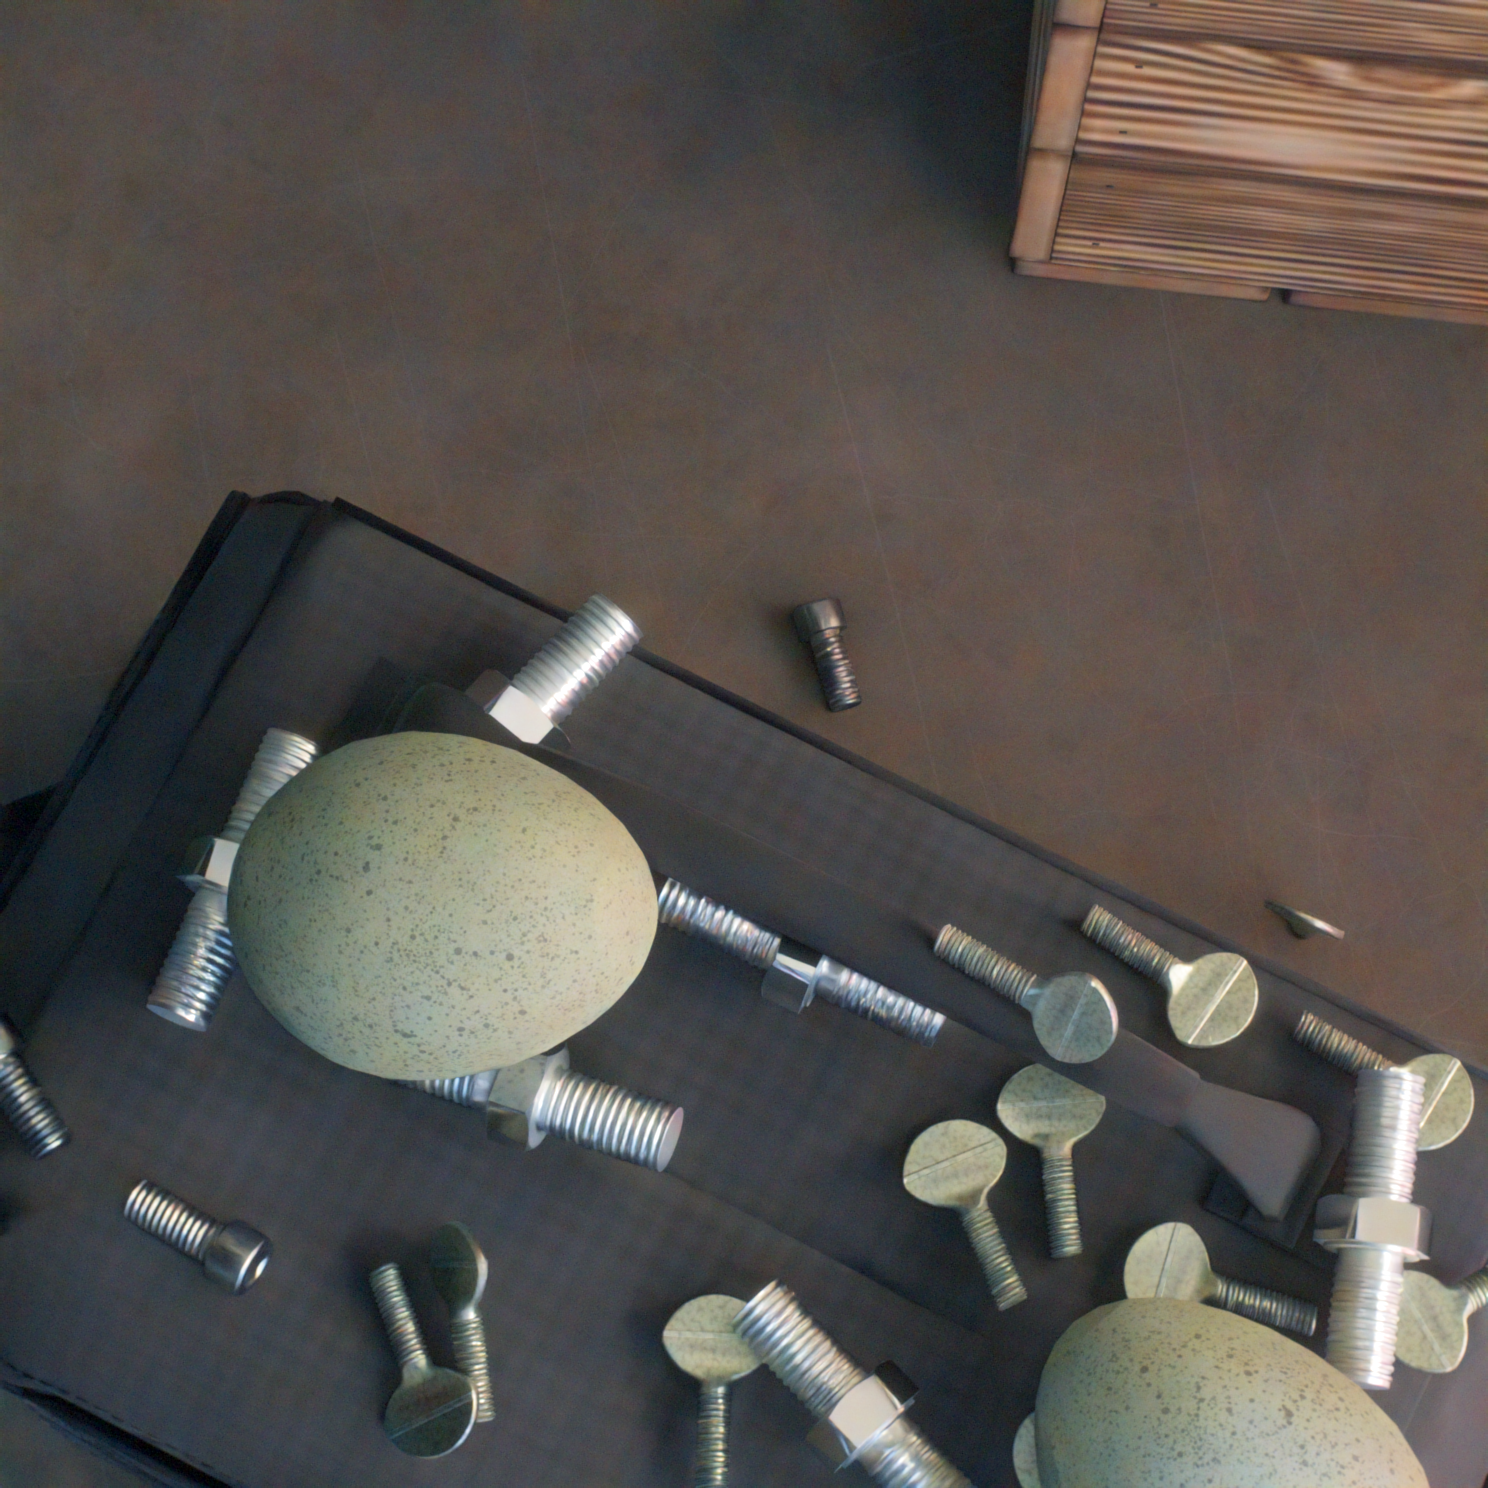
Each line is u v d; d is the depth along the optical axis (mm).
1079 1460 692
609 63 1046
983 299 1031
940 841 767
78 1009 756
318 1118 749
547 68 1046
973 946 721
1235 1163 729
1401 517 1017
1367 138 936
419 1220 745
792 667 1004
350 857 697
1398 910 991
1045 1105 748
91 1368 747
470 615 777
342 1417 737
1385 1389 731
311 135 1040
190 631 791
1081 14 893
